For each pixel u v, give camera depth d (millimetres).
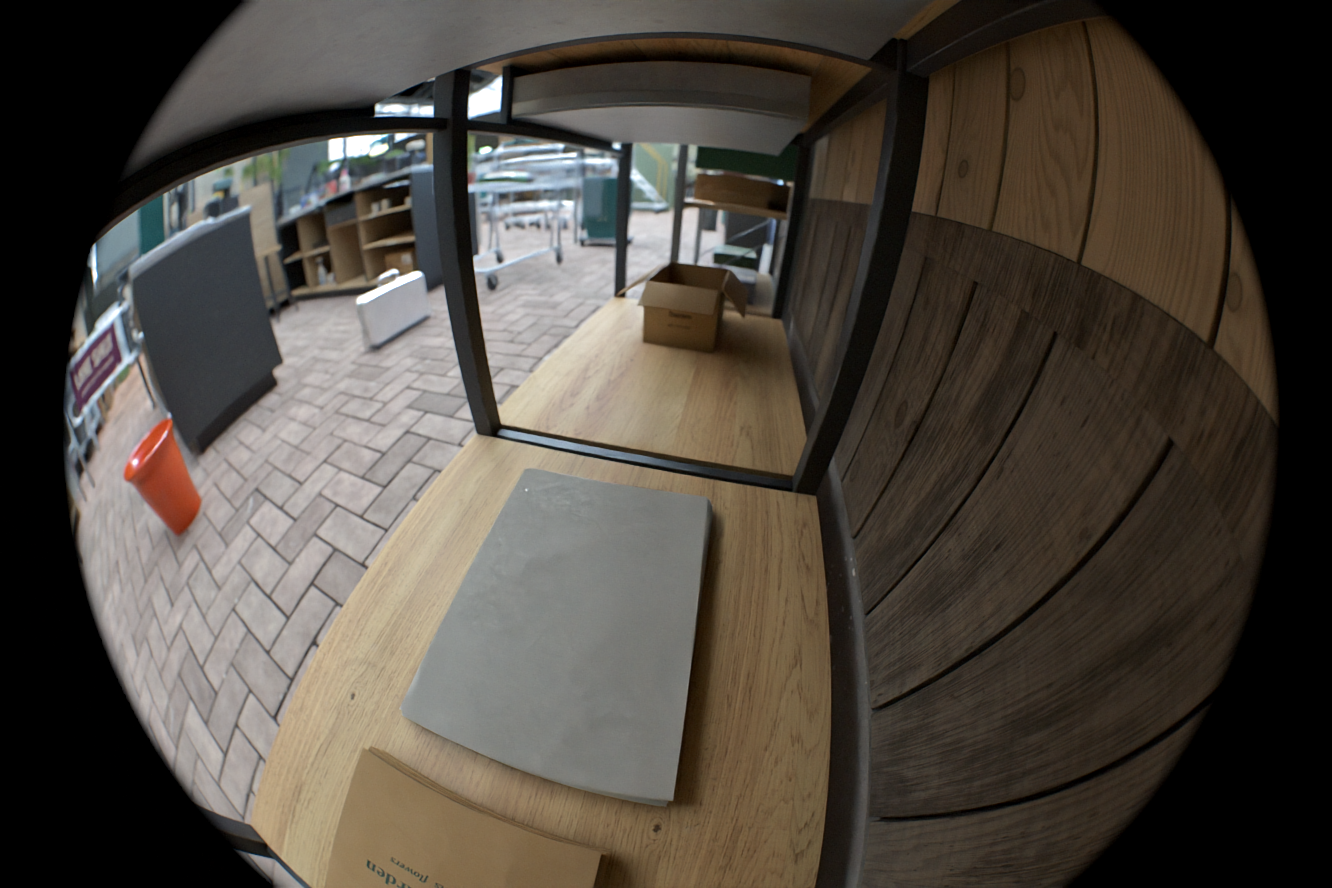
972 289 295
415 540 454
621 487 555
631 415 748
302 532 578
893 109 262
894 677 306
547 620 374
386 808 142
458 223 434
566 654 344
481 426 652
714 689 345
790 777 256
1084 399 146
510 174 1846
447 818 161
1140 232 67
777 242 2005
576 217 3198
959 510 297
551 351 1363
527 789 229
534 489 535
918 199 400
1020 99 136
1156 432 78
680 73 396
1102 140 66
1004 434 240
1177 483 57
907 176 302
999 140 193
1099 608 97
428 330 1515
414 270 2017
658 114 495
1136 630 60
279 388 1055
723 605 434
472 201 2137
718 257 1794
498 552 438
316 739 180
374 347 1366
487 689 295
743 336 1135
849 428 651
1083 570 122
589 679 324
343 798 137
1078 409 152
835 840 224
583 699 305
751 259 1771
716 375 911
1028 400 210
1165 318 63
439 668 300
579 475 602
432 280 2067
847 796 265
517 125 490
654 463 643
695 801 239
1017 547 196
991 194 233
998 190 224
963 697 191
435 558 438
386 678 285
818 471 571
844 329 458
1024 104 134
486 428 652
